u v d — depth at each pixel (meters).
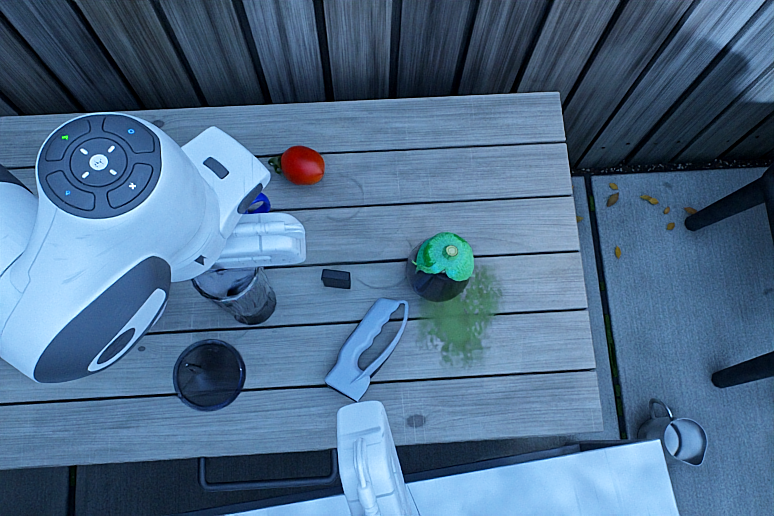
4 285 0.427
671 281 1.603
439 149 1.069
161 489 1.472
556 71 1.235
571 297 1.016
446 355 0.992
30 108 1.254
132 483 1.474
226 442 0.957
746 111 1.443
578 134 1.501
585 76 1.260
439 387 0.981
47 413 0.962
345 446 0.505
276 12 1.021
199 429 0.961
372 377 0.982
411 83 1.246
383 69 1.198
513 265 1.026
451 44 1.133
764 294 1.599
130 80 1.182
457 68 1.238
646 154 1.638
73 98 1.263
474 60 1.189
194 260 0.535
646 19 1.096
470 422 0.970
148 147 0.421
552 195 1.056
